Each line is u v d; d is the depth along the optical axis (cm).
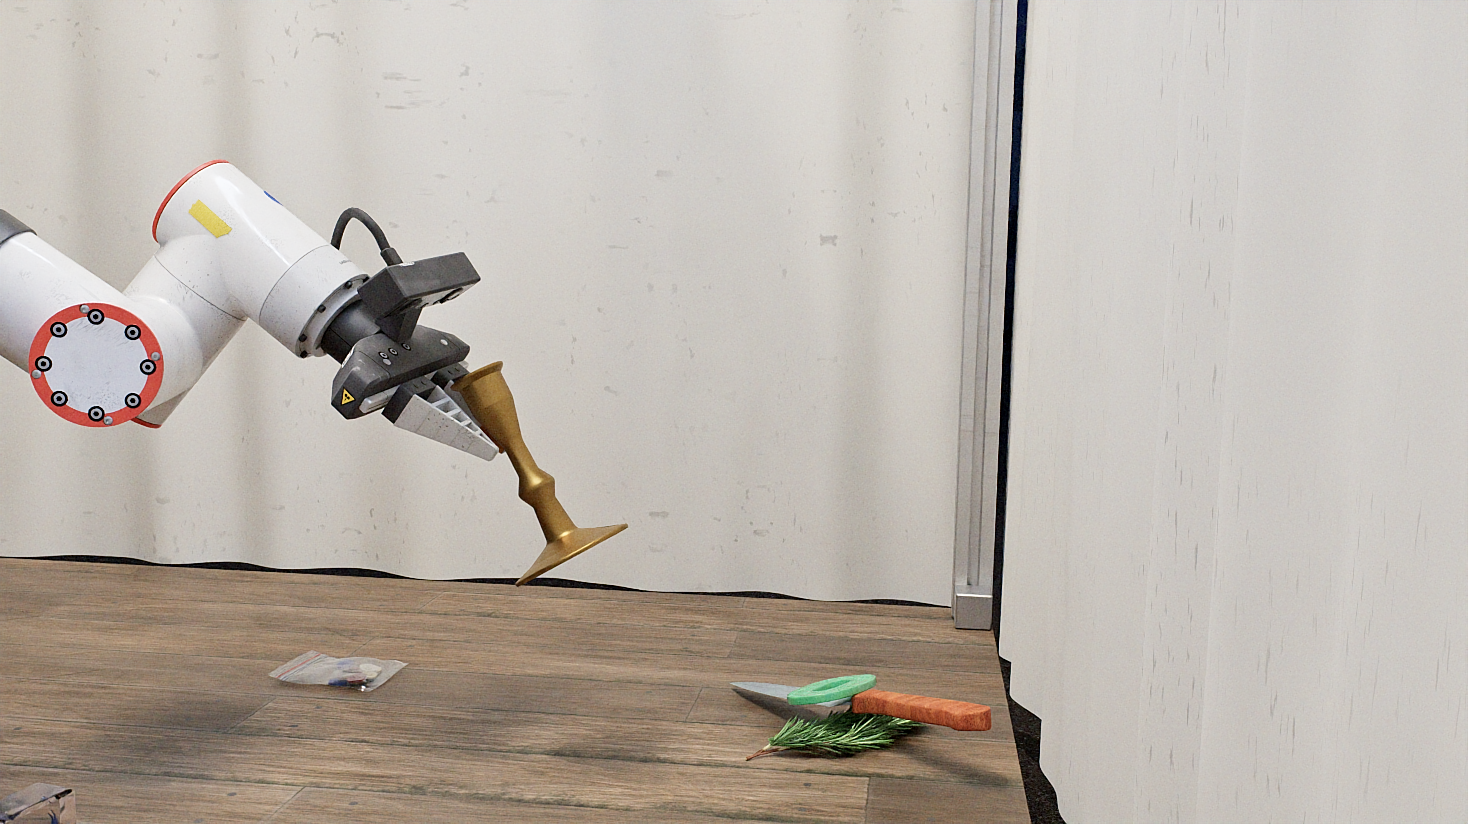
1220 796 43.1
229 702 109.0
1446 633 26.6
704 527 146.1
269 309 95.3
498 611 137.4
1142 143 66.7
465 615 135.7
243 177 98.2
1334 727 32.8
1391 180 30.3
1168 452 55.9
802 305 141.5
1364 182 34.4
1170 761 56.3
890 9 138.2
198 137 150.3
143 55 148.5
